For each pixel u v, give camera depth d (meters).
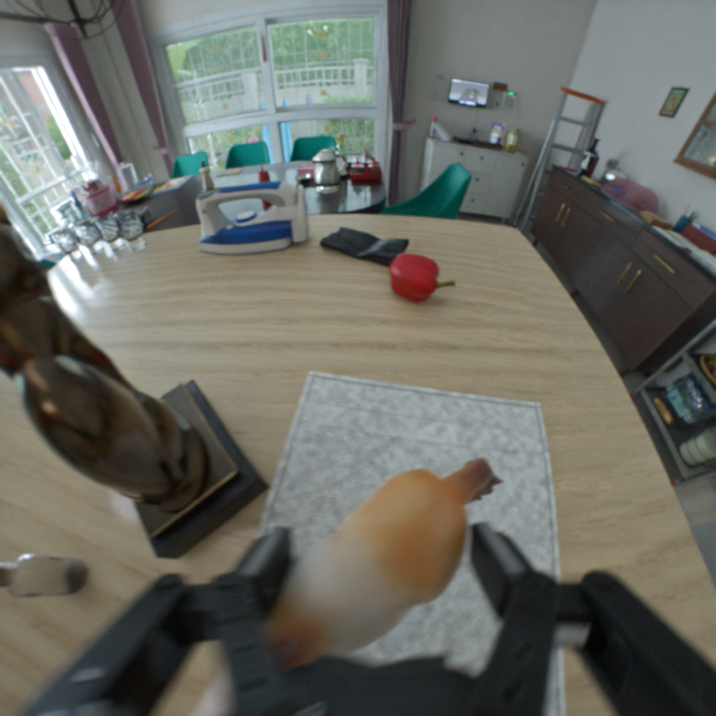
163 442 0.191
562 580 0.198
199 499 0.216
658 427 1.158
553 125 1.709
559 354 0.391
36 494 0.241
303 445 0.307
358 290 0.487
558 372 0.368
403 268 0.423
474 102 2.038
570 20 1.335
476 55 1.727
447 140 2.188
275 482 0.279
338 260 0.551
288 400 0.349
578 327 0.431
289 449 0.304
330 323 0.435
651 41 0.939
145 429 0.172
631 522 0.221
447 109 2.173
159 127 2.102
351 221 0.673
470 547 0.099
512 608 0.050
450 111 2.185
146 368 0.382
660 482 0.244
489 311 0.453
